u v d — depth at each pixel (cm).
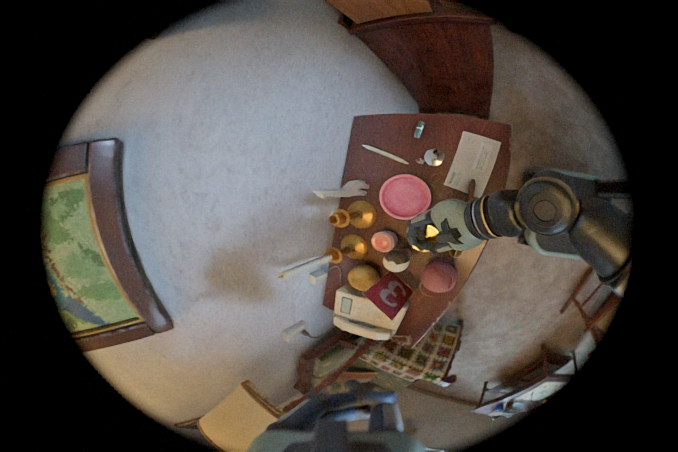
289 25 15.3
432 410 87.2
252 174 31.8
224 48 12.6
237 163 28.4
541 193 8.0
